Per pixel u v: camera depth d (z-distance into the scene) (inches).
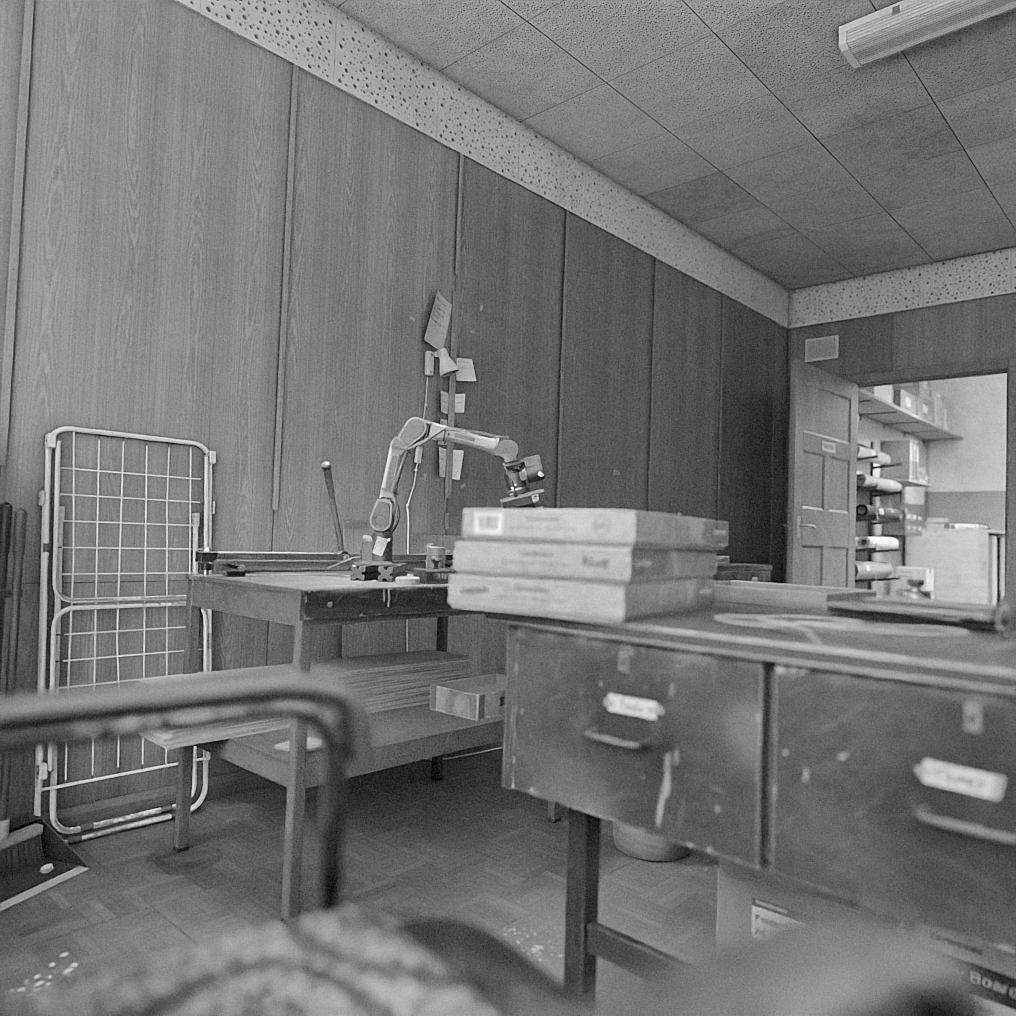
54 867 77.57
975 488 324.49
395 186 121.70
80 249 88.21
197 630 84.14
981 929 33.66
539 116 140.26
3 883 73.77
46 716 21.91
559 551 48.32
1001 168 153.29
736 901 64.47
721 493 200.39
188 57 97.41
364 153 117.32
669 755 44.40
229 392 101.41
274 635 106.17
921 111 134.54
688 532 53.36
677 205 175.23
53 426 86.18
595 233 160.31
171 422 95.82
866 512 254.08
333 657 113.19
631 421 170.01
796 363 189.66
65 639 87.05
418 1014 18.63
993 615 49.27
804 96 131.29
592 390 159.53
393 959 21.11
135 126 92.67
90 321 88.99
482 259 135.95
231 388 101.61
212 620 99.68
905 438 315.50
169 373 95.64
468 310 133.43
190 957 21.19
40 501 84.40
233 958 20.97
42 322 85.38
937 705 35.26
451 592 52.07
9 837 75.54
